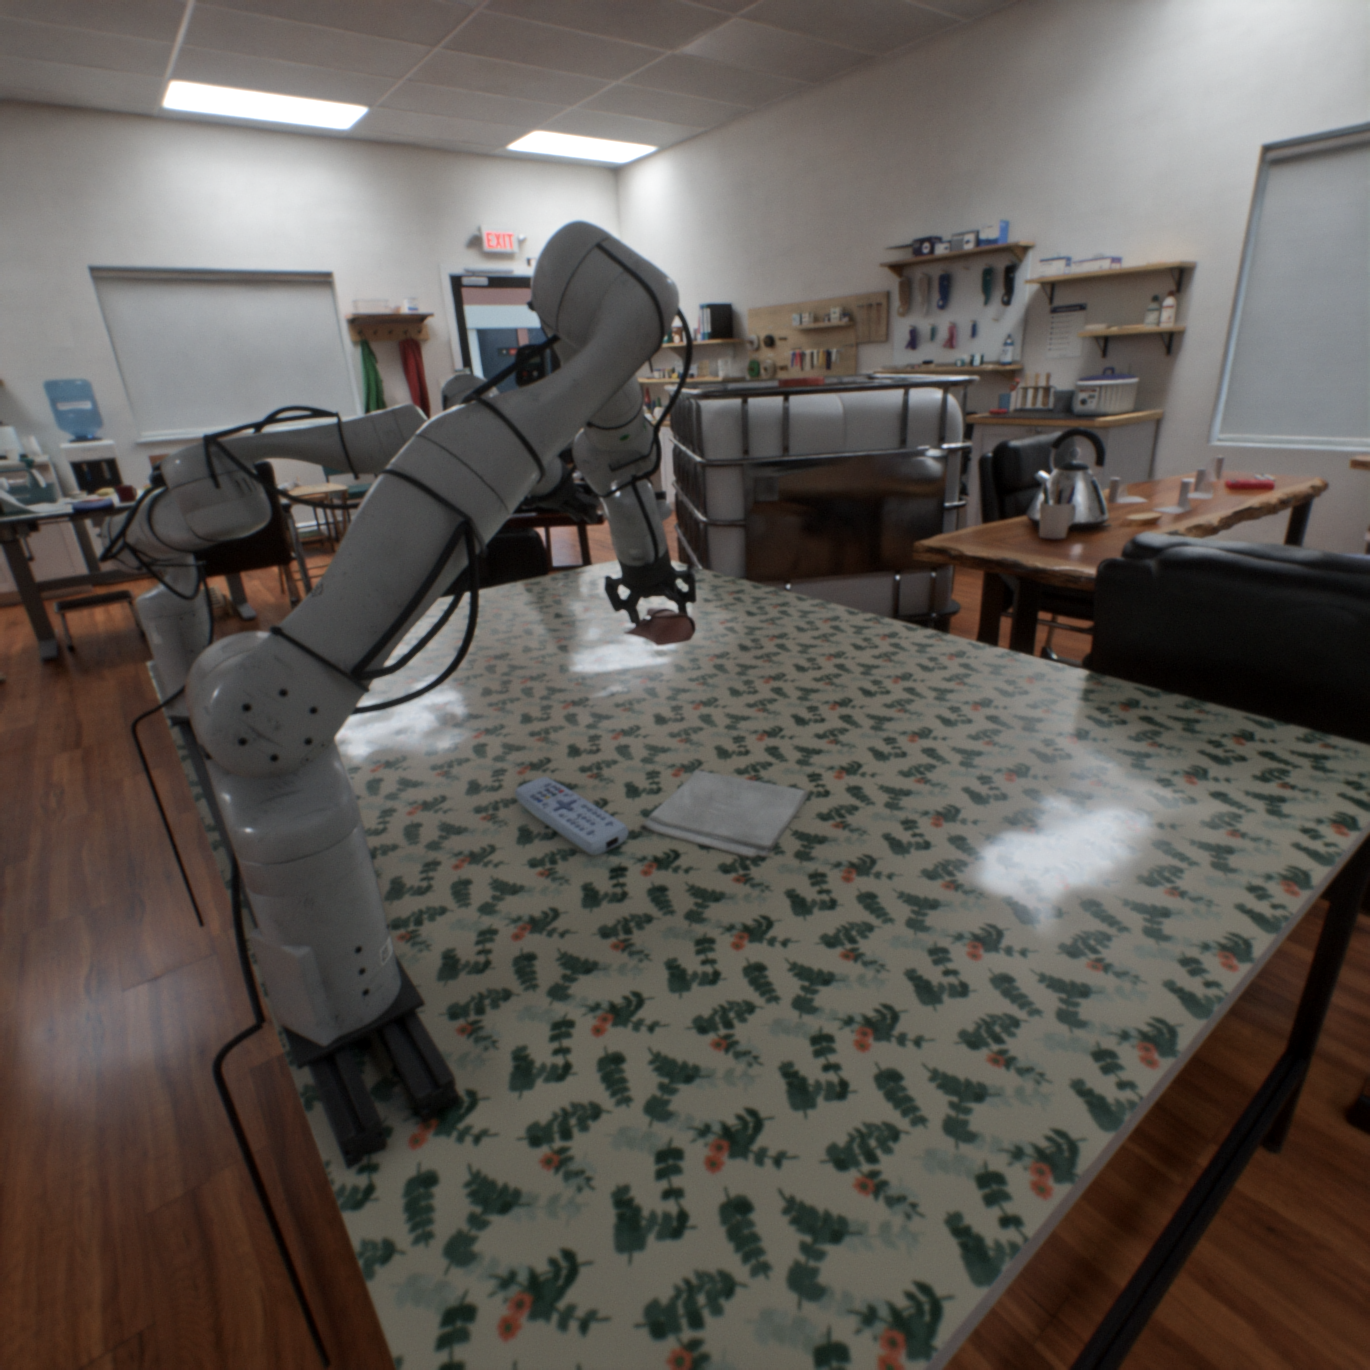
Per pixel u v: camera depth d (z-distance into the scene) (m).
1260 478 2.856
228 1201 1.317
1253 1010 1.586
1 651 4.248
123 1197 1.333
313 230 6.085
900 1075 0.626
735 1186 0.549
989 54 4.484
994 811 0.976
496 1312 0.482
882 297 5.447
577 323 0.627
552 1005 0.713
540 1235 0.524
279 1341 1.121
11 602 5.178
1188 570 1.251
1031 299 4.660
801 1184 0.548
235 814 0.585
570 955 0.773
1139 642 1.351
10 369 5.248
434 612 1.919
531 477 0.617
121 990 1.795
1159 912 0.790
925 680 1.375
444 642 1.699
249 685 0.524
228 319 5.972
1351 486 3.706
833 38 4.635
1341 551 3.801
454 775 1.132
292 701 0.538
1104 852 0.887
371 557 0.555
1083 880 0.842
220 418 6.106
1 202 5.019
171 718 1.286
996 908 0.807
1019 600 2.060
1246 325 3.934
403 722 1.315
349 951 0.629
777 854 0.913
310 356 6.369
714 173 6.426
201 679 0.540
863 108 5.204
